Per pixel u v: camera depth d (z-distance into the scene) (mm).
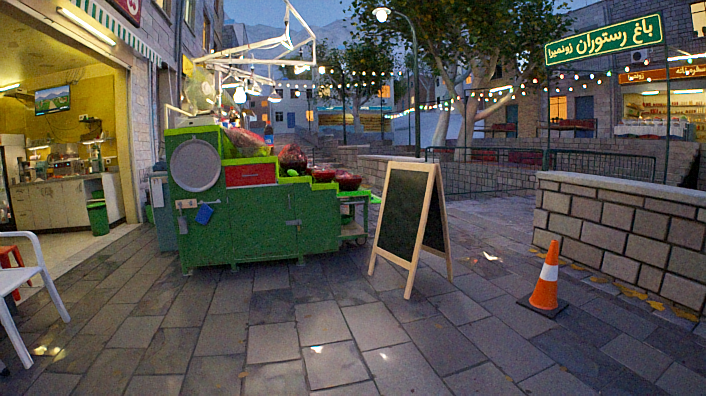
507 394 992
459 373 1163
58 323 1345
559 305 1562
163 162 2688
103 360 1128
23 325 1231
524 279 2010
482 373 1141
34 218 3256
